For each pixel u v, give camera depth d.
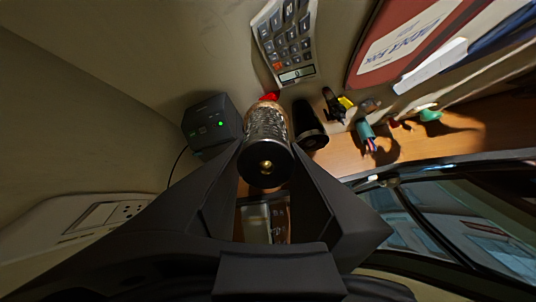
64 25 0.211
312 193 0.060
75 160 0.263
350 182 0.405
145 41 0.207
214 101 0.307
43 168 0.247
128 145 0.317
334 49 0.238
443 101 0.450
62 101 0.278
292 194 0.091
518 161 0.347
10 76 0.263
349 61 0.261
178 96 0.293
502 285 2.073
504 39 0.305
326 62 0.262
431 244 8.891
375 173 0.361
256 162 0.078
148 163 0.349
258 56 0.240
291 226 0.087
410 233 9.175
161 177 0.383
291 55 0.232
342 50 0.241
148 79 0.250
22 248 0.229
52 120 0.265
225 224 0.068
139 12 0.188
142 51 0.216
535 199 0.369
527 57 0.378
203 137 0.326
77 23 0.207
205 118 0.299
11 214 0.232
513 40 0.313
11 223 0.230
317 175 0.063
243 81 0.300
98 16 0.198
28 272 0.236
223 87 0.305
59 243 0.241
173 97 0.292
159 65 0.230
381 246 9.271
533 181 0.367
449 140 0.448
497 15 0.279
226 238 0.069
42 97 0.269
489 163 0.365
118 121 0.315
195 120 0.301
